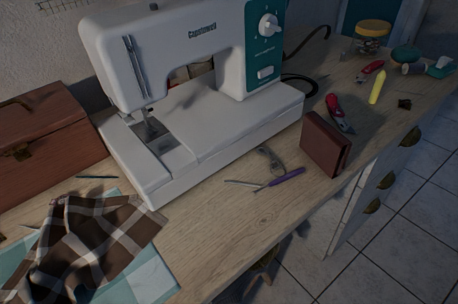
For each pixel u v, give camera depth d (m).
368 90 0.706
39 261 0.410
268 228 0.447
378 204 0.977
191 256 0.425
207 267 0.410
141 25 0.368
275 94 0.593
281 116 0.574
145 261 0.425
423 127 0.826
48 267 0.397
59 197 0.527
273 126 0.576
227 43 0.472
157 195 0.462
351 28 2.265
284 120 0.591
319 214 0.973
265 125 0.555
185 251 0.432
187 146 0.497
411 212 1.256
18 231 0.489
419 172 1.416
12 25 0.570
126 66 0.383
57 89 0.590
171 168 0.465
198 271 0.407
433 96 0.662
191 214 0.481
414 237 1.170
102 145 0.585
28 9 0.572
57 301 0.393
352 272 1.090
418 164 1.455
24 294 0.366
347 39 0.938
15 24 0.572
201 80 0.668
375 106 0.655
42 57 0.633
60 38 0.635
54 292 0.402
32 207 0.526
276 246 0.495
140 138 0.530
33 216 0.510
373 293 1.028
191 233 0.454
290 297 1.045
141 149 0.502
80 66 0.694
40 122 0.502
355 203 0.799
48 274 0.398
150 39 0.383
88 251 0.421
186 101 0.606
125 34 0.359
